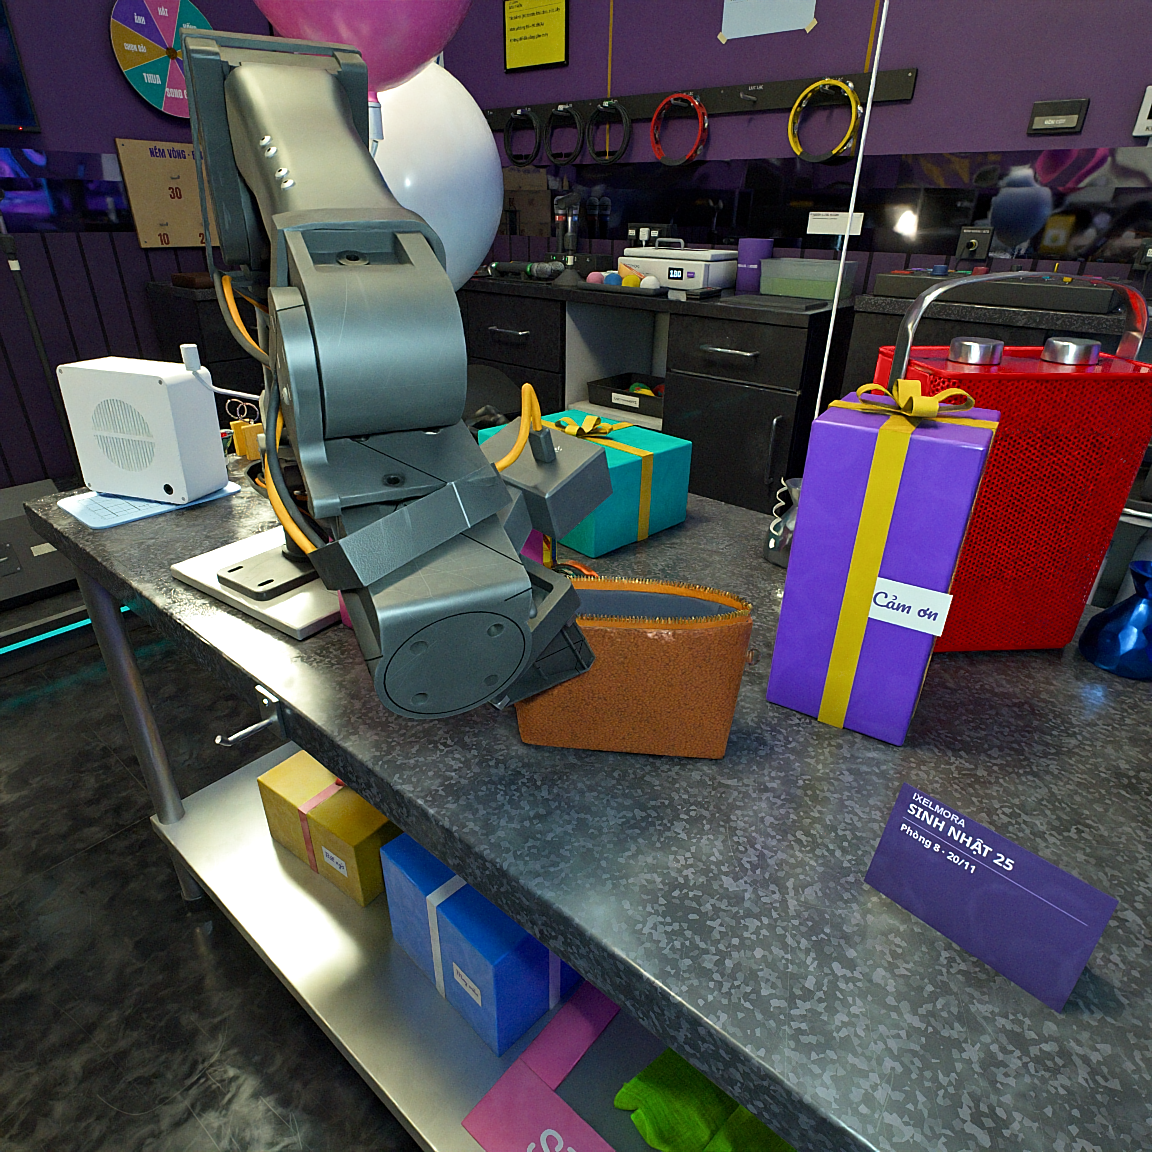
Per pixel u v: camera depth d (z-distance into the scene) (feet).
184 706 5.641
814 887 1.315
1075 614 1.974
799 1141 1.040
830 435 1.476
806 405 6.464
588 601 1.695
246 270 1.460
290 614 2.075
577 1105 2.580
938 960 1.190
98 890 4.122
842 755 1.637
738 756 1.628
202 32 1.194
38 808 4.671
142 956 3.765
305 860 3.491
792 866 1.356
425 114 2.603
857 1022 1.096
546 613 1.183
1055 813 1.487
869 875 1.320
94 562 2.516
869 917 1.260
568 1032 2.793
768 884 1.319
